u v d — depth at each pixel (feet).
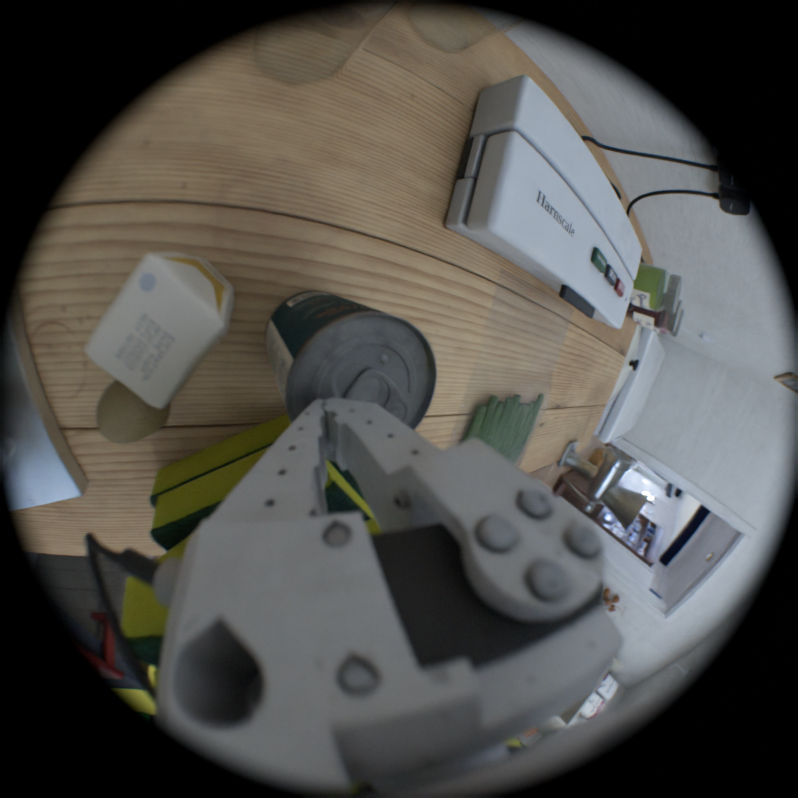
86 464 0.399
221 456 0.546
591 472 1.790
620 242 0.823
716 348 2.696
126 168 0.231
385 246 0.599
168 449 0.525
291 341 0.345
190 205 0.348
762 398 2.467
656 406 4.662
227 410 0.577
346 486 0.480
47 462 0.293
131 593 0.215
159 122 0.216
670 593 6.268
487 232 0.541
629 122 0.513
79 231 0.230
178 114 0.228
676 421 4.245
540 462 1.758
